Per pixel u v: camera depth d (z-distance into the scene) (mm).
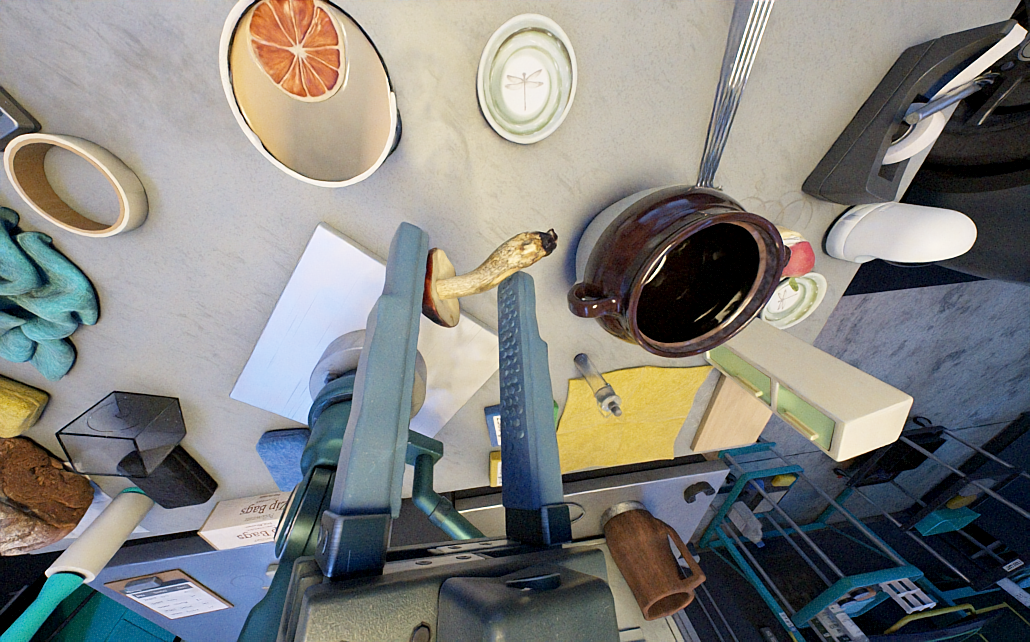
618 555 644
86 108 274
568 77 291
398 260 106
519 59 287
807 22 306
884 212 379
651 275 422
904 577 1417
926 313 1783
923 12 314
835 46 320
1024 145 877
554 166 346
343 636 54
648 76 313
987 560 2843
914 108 322
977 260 1018
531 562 78
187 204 322
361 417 79
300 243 355
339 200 337
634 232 279
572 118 323
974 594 2518
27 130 270
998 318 1882
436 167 332
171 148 296
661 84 318
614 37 294
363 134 193
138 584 615
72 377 405
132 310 370
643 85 317
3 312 318
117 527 474
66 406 426
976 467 2802
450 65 289
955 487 1948
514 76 293
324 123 188
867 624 2553
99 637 1560
